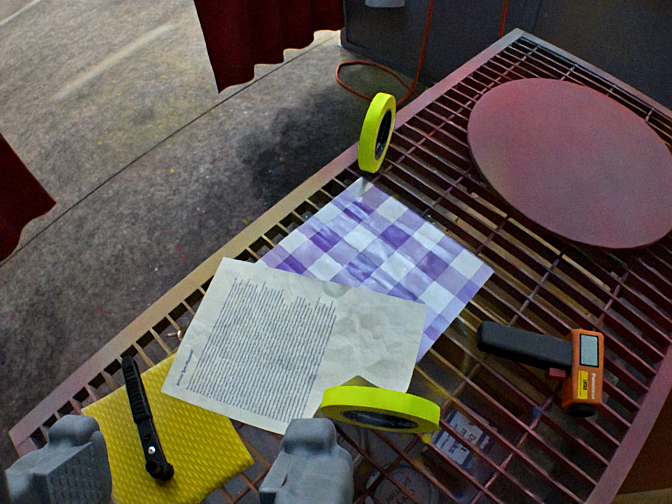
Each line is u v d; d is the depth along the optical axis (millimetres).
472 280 577
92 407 499
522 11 1489
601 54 1365
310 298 572
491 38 1684
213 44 1774
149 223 1744
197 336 549
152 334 572
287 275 592
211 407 499
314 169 1857
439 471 1000
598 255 601
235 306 572
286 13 1970
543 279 577
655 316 541
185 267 1619
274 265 603
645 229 565
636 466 810
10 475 95
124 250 1676
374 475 869
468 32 1747
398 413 381
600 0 1228
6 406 1321
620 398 484
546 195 605
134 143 2025
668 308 547
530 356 482
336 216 644
